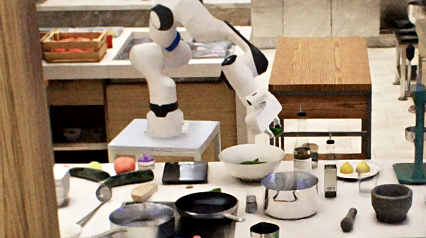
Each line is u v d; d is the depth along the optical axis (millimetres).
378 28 9909
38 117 1757
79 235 3380
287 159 5529
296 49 5683
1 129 1685
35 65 1736
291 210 3539
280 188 3709
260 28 9923
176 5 3945
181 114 4431
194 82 5803
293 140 7381
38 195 1780
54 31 6366
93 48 5715
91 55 5729
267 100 3820
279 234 3190
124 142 4303
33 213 1775
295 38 5941
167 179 3909
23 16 1684
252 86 3736
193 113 5841
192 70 5722
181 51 4258
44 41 5706
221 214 3468
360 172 3963
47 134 1802
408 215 3580
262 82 8903
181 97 5808
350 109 5073
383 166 4057
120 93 5801
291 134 5104
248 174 3855
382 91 8562
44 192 1797
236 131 5878
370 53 9832
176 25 3988
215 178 3963
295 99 5065
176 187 3878
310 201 3559
